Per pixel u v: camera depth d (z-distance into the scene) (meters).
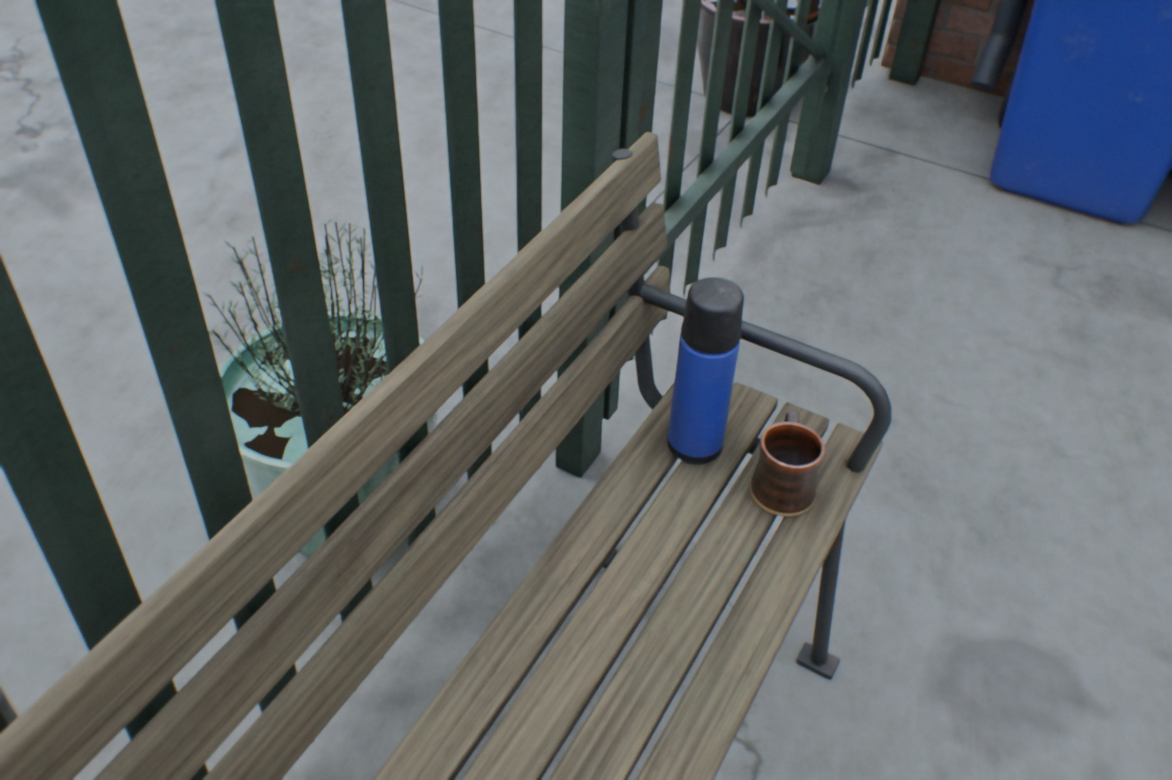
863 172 2.839
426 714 1.167
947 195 2.767
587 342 1.797
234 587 0.906
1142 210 2.622
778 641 1.248
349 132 2.913
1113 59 2.433
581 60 1.474
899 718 1.675
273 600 0.969
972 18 3.070
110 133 0.889
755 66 2.893
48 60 3.143
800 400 2.192
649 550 1.338
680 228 2.008
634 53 1.549
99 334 2.280
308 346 1.227
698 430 1.402
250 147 1.023
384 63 1.153
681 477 1.430
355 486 1.014
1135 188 2.589
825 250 2.578
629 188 1.358
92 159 0.869
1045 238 2.636
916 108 3.096
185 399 1.081
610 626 1.255
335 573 1.017
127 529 1.904
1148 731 1.675
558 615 1.265
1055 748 1.648
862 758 1.624
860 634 1.784
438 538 1.156
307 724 1.033
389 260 1.310
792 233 2.626
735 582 1.309
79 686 0.794
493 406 1.193
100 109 0.874
